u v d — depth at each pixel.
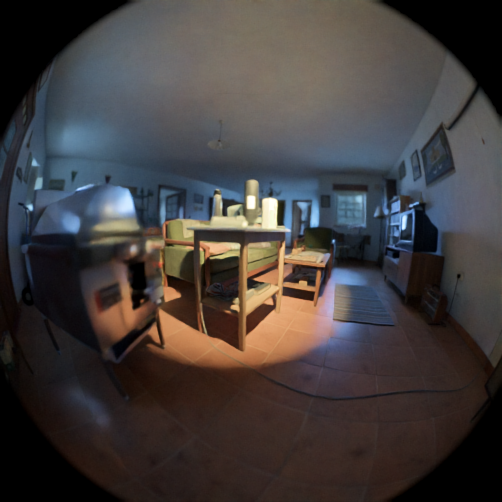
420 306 1.219
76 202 0.422
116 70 0.617
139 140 2.366
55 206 0.437
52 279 0.329
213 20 0.403
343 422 0.413
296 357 0.898
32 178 0.762
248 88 1.453
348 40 0.479
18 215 0.538
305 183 5.754
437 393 0.305
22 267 0.690
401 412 0.338
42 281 0.334
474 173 0.447
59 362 0.386
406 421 0.274
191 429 0.398
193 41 0.626
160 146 2.811
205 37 0.604
